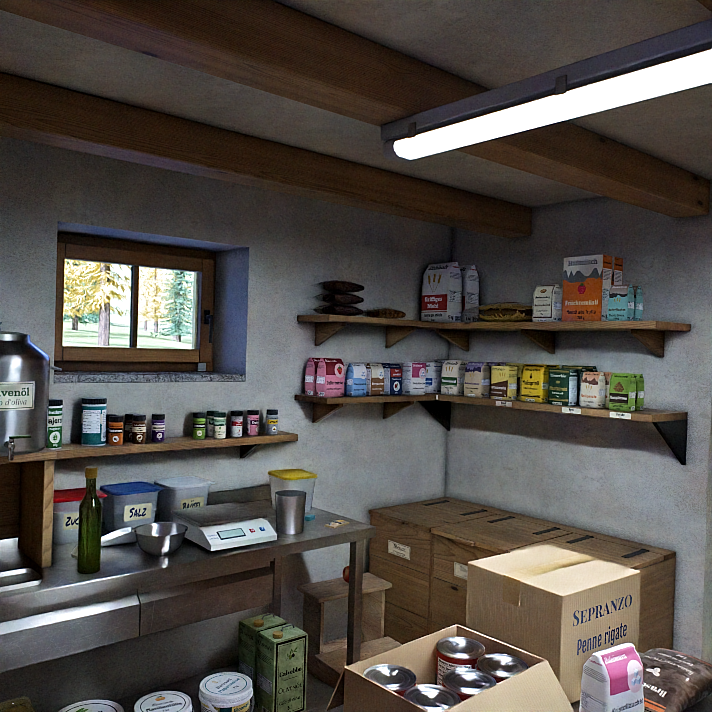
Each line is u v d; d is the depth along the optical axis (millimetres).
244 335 3056
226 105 2129
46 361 2097
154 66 1844
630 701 1344
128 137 2143
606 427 3165
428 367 3628
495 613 1605
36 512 2129
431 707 1229
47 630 1944
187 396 2867
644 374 3034
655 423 2727
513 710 1266
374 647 3138
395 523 3363
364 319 3157
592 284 2962
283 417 3179
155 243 3014
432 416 3815
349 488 3446
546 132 2099
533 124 1522
